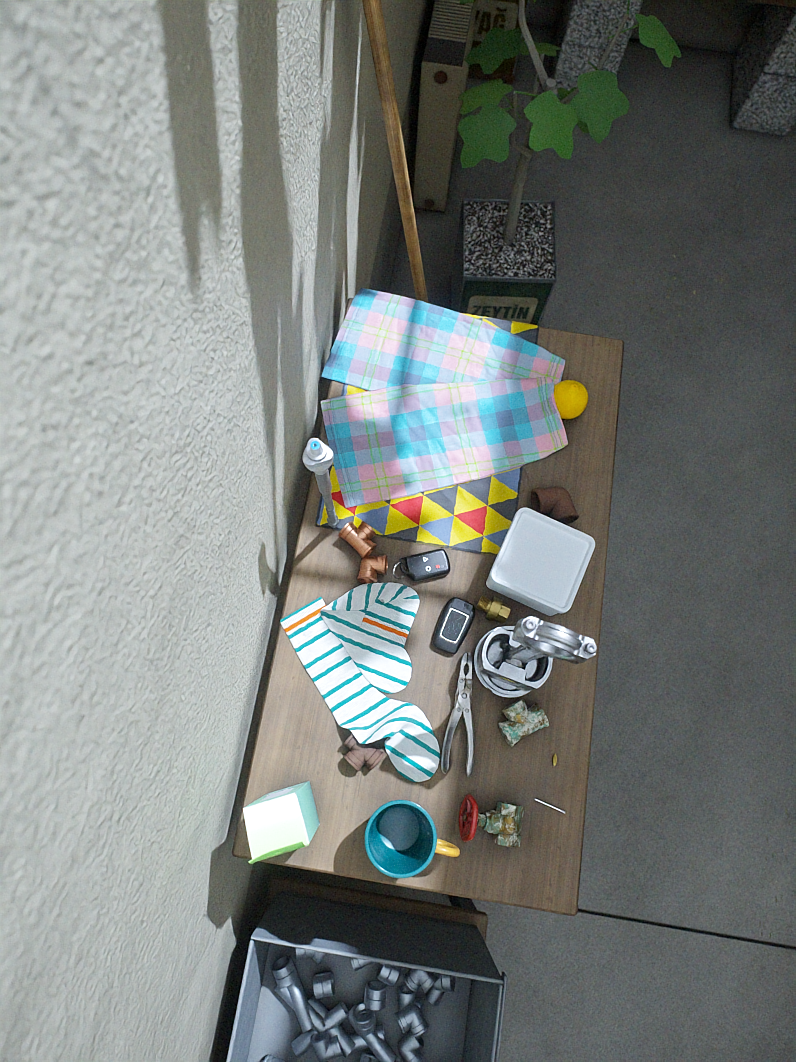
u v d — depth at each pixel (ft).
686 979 5.232
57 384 1.119
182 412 1.701
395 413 3.489
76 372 1.172
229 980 3.881
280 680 3.139
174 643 1.932
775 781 5.631
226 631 2.503
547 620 3.238
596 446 3.482
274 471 2.874
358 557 3.301
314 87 2.489
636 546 6.144
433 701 3.128
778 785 5.623
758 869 5.450
